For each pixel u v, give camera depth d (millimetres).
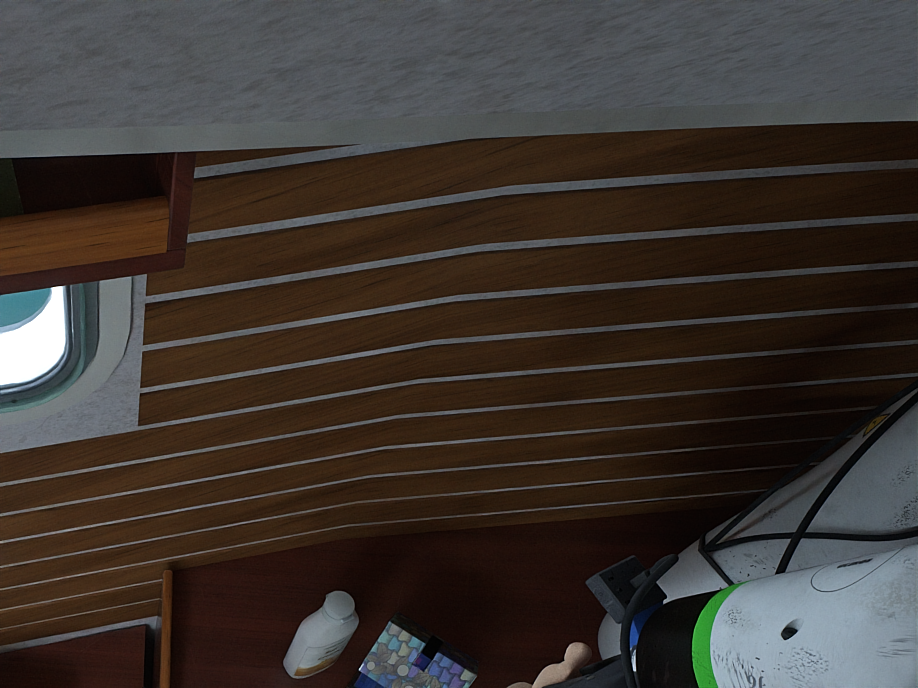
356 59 192
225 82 195
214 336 798
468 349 885
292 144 224
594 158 702
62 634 1288
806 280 853
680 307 867
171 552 1132
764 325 905
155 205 478
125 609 1251
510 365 915
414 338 858
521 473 1105
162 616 1116
